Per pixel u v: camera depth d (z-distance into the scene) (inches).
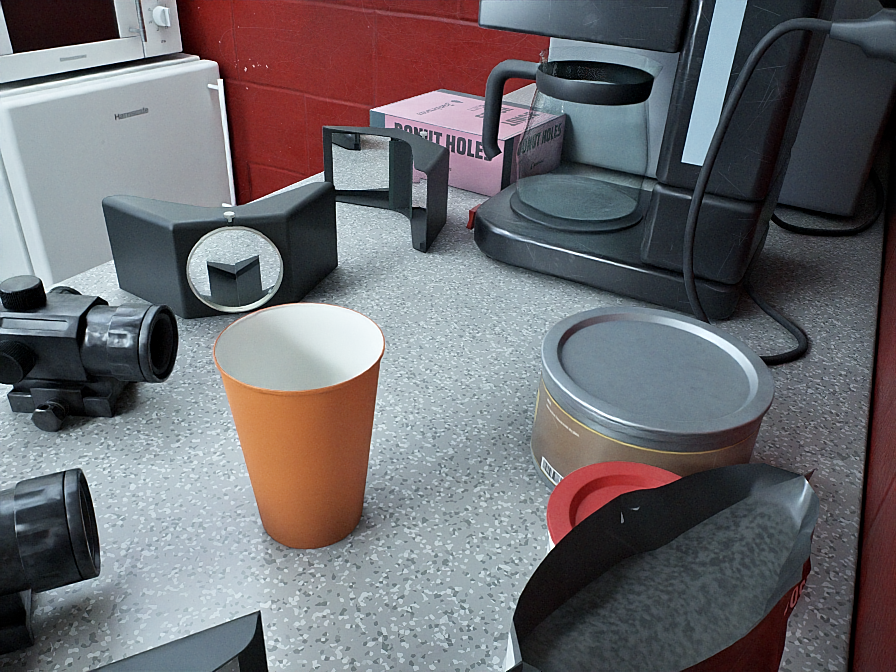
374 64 61.60
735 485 7.89
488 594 14.14
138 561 14.42
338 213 30.57
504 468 17.30
